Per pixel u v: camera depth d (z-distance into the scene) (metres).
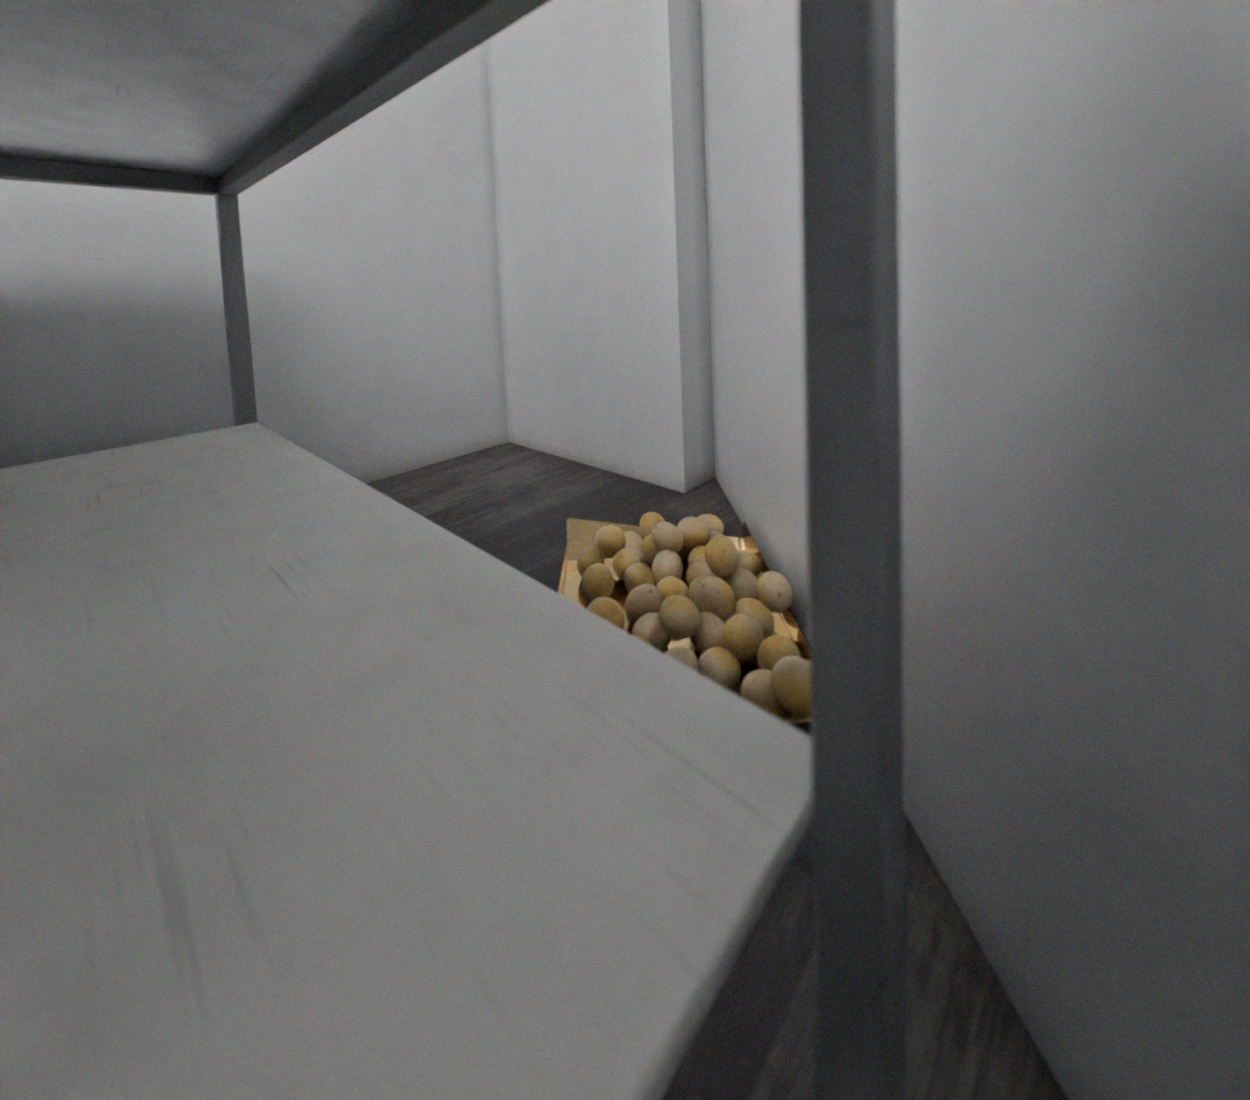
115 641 0.365
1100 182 0.248
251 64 0.505
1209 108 0.202
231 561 0.471
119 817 0.240
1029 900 0.312
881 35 0.203
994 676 0.334
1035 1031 0.312
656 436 1.194
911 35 0.392
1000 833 0.334
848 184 0.207
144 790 0.252
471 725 0.283
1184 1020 0.226
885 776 0.218
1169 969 0.232
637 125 1.164
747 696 0.542
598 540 0.835
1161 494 0.226
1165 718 0.229
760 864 0.210
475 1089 0.154
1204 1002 0.218
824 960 0.239
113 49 0.465
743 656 0.610
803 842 0.241
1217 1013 0.213
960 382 0.354
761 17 0.745
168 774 0.260
